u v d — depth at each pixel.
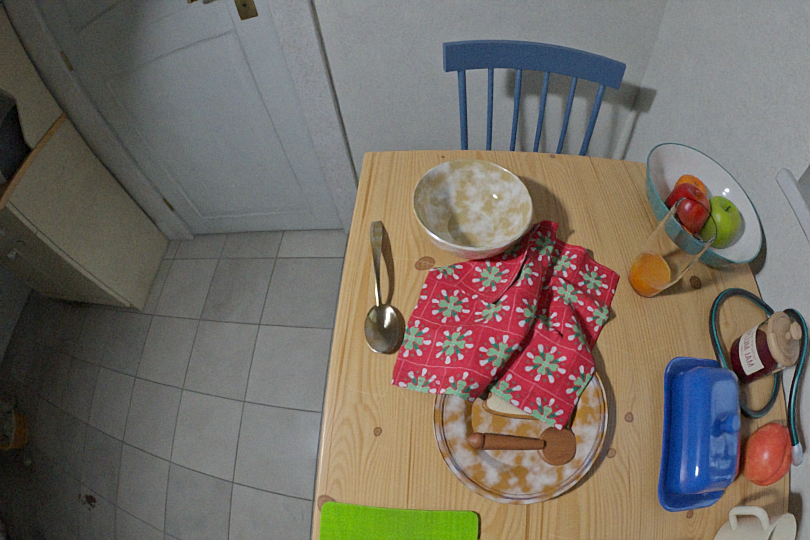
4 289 1.235
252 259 1.386
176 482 0.920
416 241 0.451
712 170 0.412
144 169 1.091
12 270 1.048
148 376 1.142
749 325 0.326
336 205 1.244
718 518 0.210
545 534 0.258
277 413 1.051
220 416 1.052
